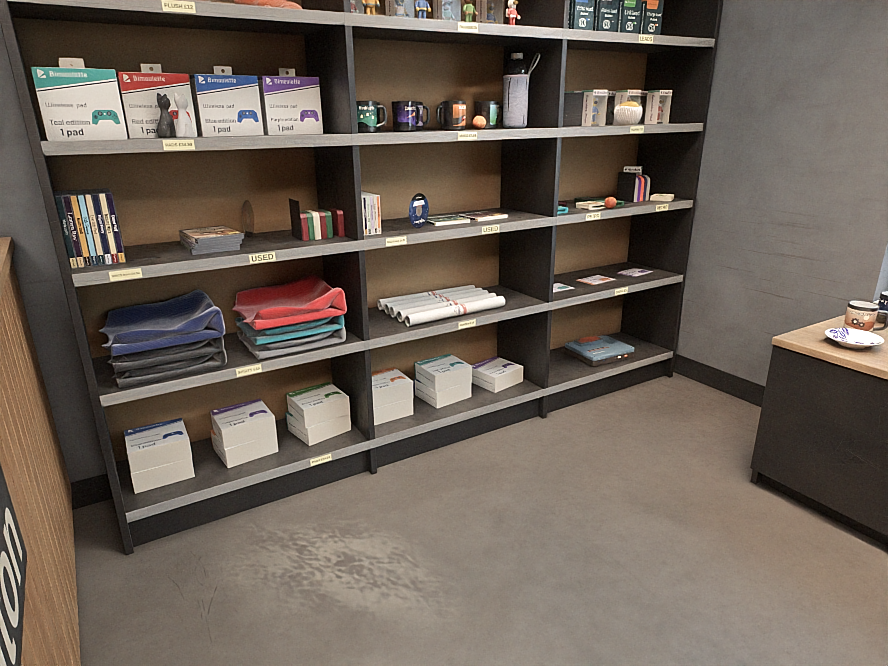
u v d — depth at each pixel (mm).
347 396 2197
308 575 1739
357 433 2225
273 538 1893
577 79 2602
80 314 1582
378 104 2085
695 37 2551
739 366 2743
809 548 1825
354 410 2250
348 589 1686
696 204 2775
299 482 2105
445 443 2401
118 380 1722
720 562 1771
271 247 1849
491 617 1586
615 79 2709
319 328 1985
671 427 2526
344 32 1725
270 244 1893
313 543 1868
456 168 2421
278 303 2071
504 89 2203
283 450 2119
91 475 2050
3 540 841
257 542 1877
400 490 2125
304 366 2326
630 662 1454
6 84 1647
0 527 840
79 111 1511
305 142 1753
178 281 2002
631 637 1522
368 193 2056
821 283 2374
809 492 1951
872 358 1772
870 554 1800
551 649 1491
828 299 2363
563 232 2812
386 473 2227
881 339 1838
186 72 1843
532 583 1698
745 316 2672
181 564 1791
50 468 1554
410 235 2018
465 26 1901
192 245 1778
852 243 2254
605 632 1537
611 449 2366
